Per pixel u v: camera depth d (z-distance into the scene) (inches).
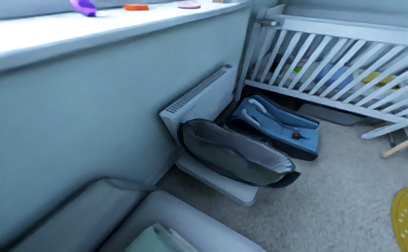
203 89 23.93
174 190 33.63
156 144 25.97
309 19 27.84
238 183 23.05
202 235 16.19
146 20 12.18
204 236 16.13
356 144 44.69
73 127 12.28
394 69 28.74
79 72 10.62
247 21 31.98
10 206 11.34
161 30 14.64
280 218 30.21
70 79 10.38
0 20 10.86
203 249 15.33
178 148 35.95
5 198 10.78
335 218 30.47
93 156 15.60
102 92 12.82
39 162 11.46
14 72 8.06
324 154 41.78
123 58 12.84
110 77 12.74
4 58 6.79
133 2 17.74
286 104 58.32
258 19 31.10
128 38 12.31
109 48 11.48
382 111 36.66
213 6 19.59
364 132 48.41
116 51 12.04
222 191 22.69
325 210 31.50
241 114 36.32
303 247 27.01
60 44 8.13
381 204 32.65
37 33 8.78
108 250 15.14
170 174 36.34
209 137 25.45
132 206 18.32
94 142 14.80
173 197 20.03
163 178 35.57
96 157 16.02
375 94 34.07
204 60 24.96
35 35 8.49
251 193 22.09
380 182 36.29
